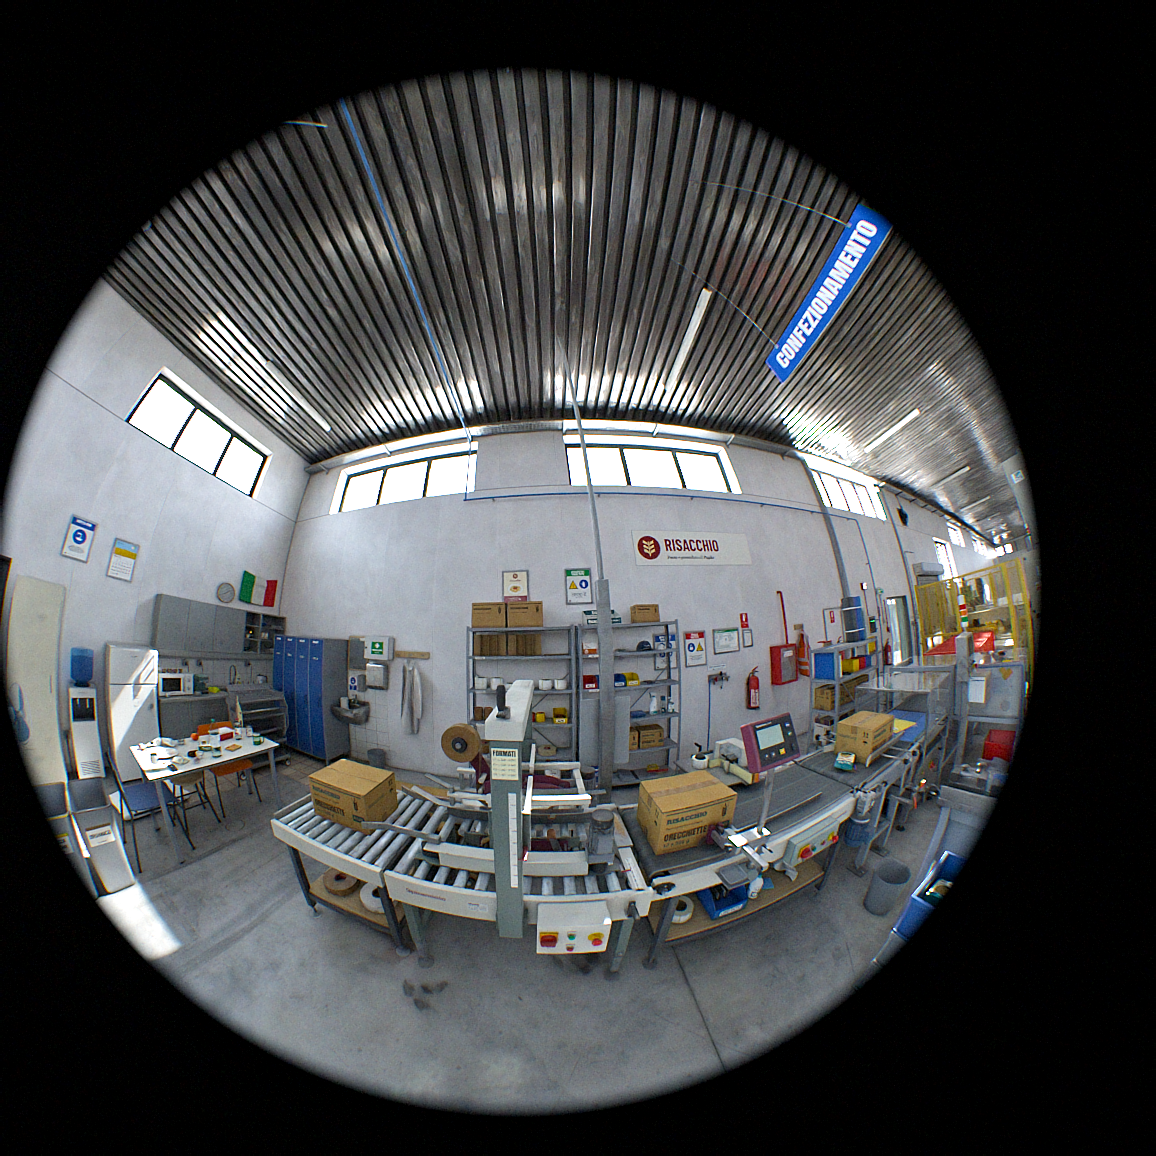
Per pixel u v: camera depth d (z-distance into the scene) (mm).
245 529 2825
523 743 1340
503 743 657
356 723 2815
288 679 2758
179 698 1372
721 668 2737
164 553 1525
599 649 1561
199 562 2061
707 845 678
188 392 1355
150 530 1299
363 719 2940
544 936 435
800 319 481
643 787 1004
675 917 572
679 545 3122
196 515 1947
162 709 1141
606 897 553
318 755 2503
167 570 1580
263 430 2818
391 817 1032
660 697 2601
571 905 543
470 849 781
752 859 428
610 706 1443
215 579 2332
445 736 1044
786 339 633
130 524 1020
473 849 783
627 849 802
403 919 669
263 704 2600
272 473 3215
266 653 2978
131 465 881
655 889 550
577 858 715
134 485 983
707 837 689
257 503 3002
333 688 2875
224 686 2318
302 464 3888
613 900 543
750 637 2758
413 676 3052
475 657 2768
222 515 2377
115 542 850
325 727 2595
